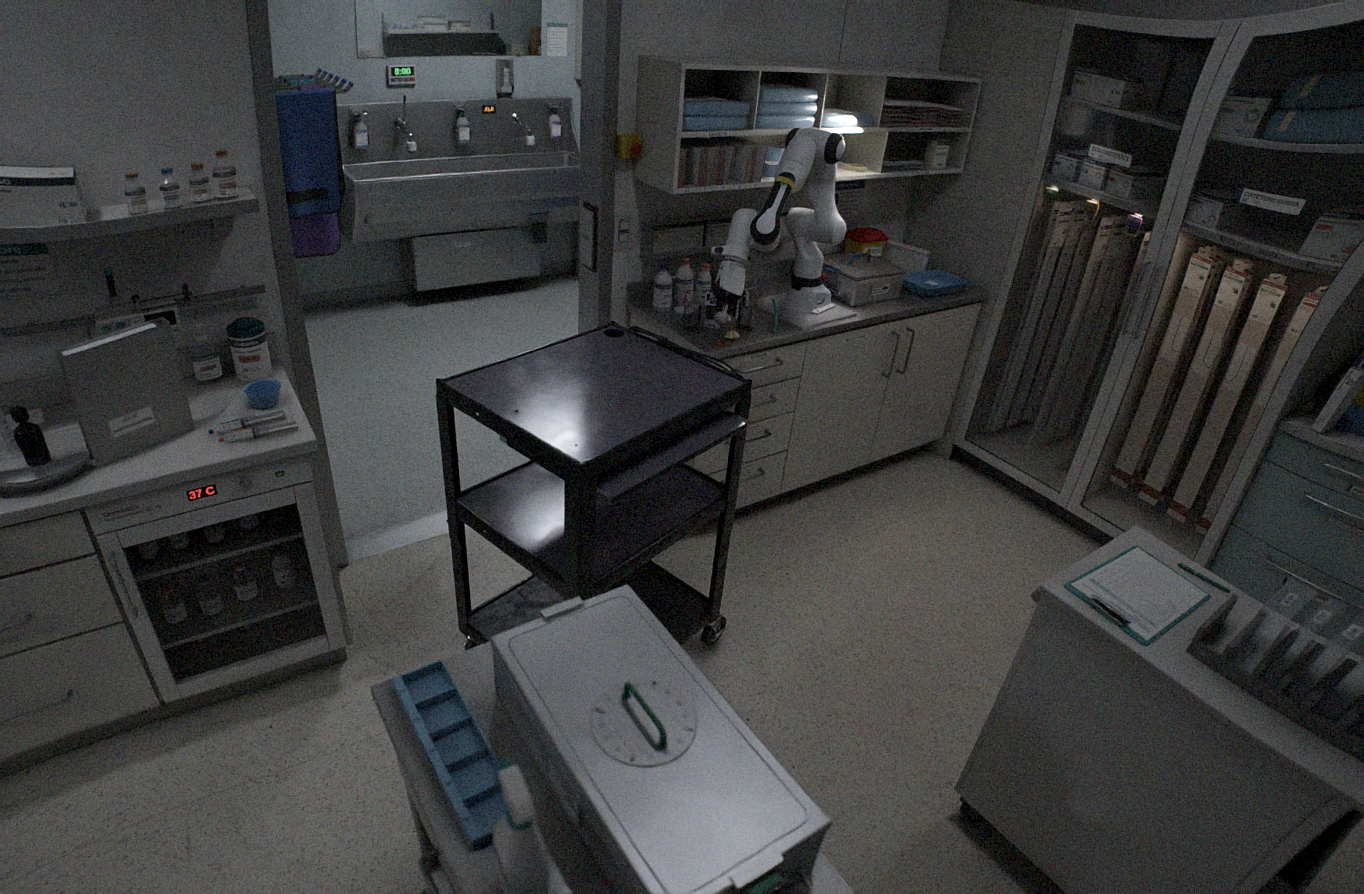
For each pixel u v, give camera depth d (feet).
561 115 17.486
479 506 7.193
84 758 6.788
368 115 15.206
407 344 15.317
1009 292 11.210
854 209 11.657
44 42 5.697
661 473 6.218
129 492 5.867
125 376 5.916
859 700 8.296
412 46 15.218
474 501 7.255
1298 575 8.749
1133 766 5.214
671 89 8.224
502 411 6.253
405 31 14.995
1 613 5.744
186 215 6.146
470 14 15.534
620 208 9.389
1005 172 10.784
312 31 14.030
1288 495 8.664
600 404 6.479
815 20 9.658
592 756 3.758
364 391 13.505
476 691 4.572
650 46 8.613
